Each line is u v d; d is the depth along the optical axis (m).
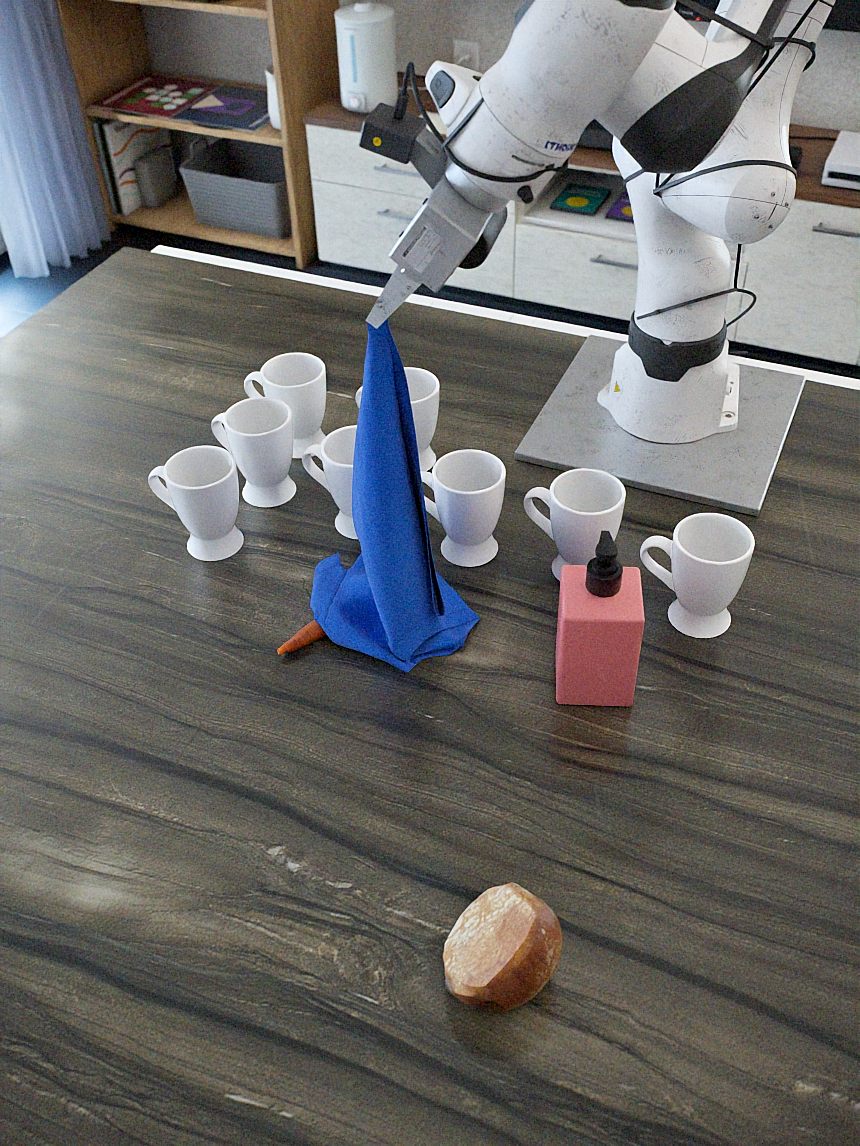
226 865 1.016
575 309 3.366
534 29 0.782
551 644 1.207
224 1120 0.851
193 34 3.829
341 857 1.019
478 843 1.025
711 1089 0.857
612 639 1.072
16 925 0.978
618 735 1.112
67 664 1.206
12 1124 0.853
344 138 3.332
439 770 1.087
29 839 1.043
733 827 1.030
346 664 1.194
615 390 1.475
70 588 1.295
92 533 1.367
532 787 1.069
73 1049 0.895
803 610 1.233
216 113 3.616
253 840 1.035
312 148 3.400
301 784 1.080
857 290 2.966
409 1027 0.900
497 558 1.311
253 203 3.708
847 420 1.492
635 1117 0.844
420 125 0.885
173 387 1.601
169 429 1.524
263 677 1.184
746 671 1.170
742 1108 0.846
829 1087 0.855
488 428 1.504
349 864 1.013
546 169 0.846
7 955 0.957
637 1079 0.864
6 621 1.258
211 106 3.663
